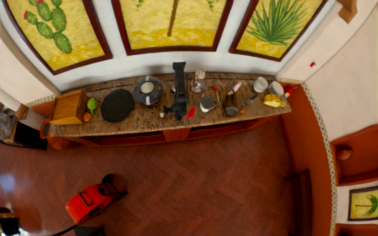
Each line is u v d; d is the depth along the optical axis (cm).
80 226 83.2
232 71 133.9
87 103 95.6
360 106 52.2
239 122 159.8
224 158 181.3
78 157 144.2
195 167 170.8
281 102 125.1
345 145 82.5
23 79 42.8
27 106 73.9
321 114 123.4
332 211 63.6
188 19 68.3
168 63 109.3
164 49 88.7
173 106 85.9
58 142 105.0
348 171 66.9
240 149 190.3
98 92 102.5
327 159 105.7
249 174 173.3
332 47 70.9
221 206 148.0
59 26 37.8
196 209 143.4
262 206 149.2
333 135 99.5
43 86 66.4
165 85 114.8
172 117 102.3
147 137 168.6
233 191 159.7
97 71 93.4
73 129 82.8
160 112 102.8
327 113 111.5
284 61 118.9
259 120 160.4
